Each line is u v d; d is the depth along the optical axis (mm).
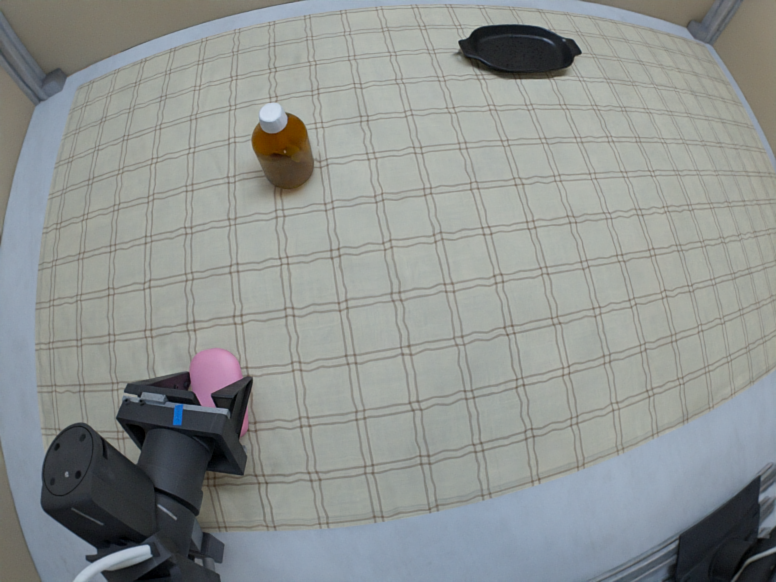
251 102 500
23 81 452
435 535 372
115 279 436
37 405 390
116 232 452
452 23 546
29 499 351
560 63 522
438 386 412
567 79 522
